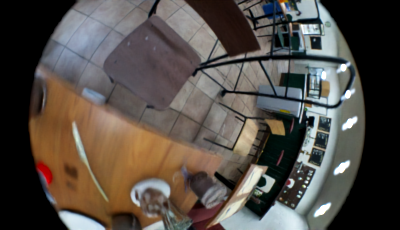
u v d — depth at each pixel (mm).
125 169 219
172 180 310
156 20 385
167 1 674
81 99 136
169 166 292
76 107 131
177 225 270
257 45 336
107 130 182
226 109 1492
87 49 464
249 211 1886
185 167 305
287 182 1620
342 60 124
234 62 626
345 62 114
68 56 366
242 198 852
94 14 359
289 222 1426
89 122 155
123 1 455
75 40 356
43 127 75
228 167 1935
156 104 515
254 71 1731
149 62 442
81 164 148
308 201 1940
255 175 825
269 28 1926
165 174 290
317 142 2639
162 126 1031
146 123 933
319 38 1964
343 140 1439
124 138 208
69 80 437
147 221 287
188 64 556
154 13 662
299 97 1260
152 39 413
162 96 523
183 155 311
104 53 570
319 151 2438
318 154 2432
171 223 220
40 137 67
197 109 1217
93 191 167
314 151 2629
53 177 86
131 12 554
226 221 1372
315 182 2101
